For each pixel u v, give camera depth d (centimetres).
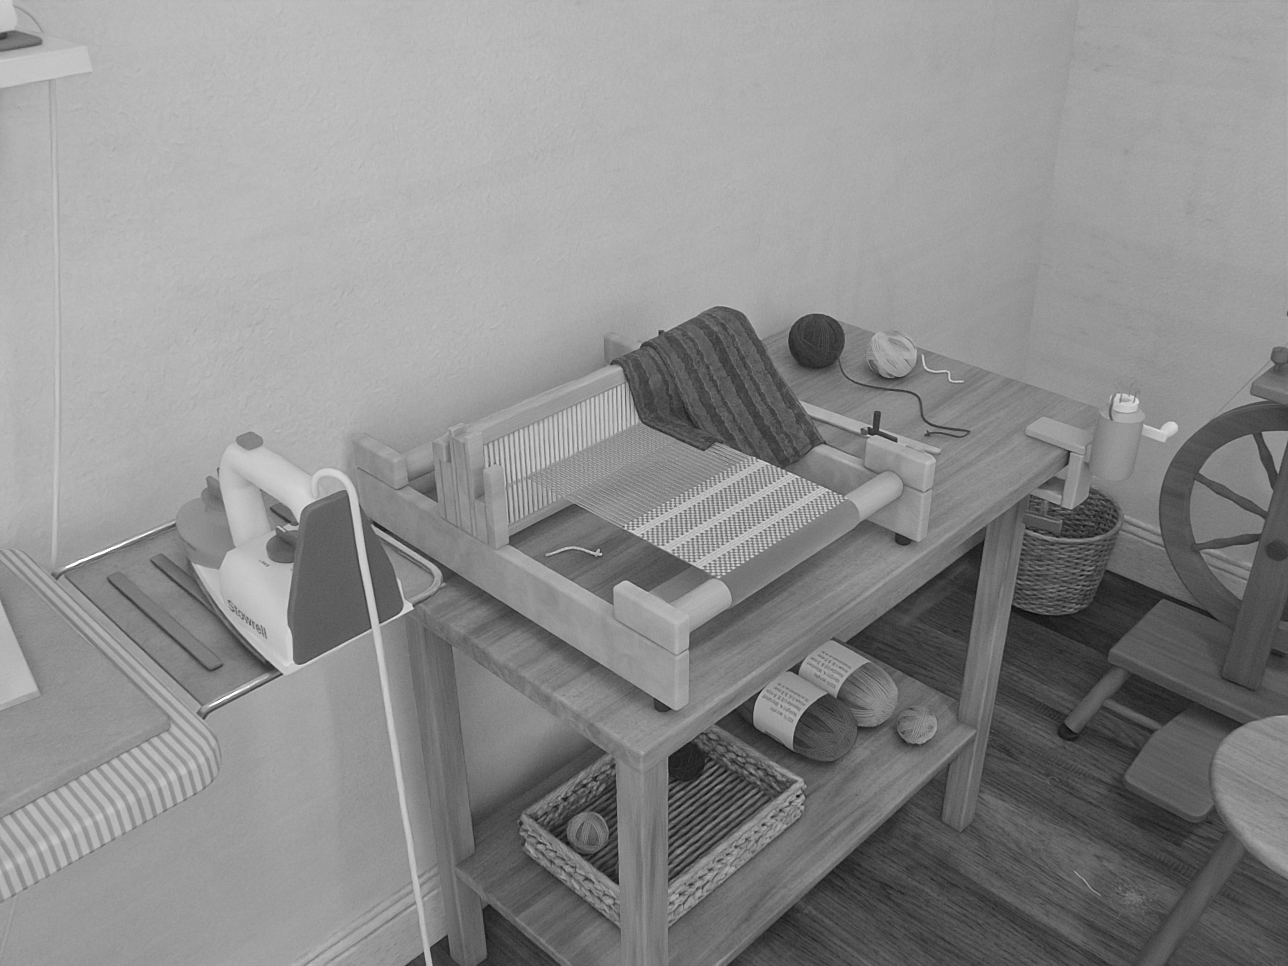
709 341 139.9
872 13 179.4
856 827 169.5
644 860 128.1
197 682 93.4
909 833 197.4
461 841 163.5
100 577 105.8
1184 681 202.2
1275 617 192.1
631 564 132.8
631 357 136.3
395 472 130.9
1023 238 238.6
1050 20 217.2
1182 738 200.6
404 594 103.3
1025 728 218.6
